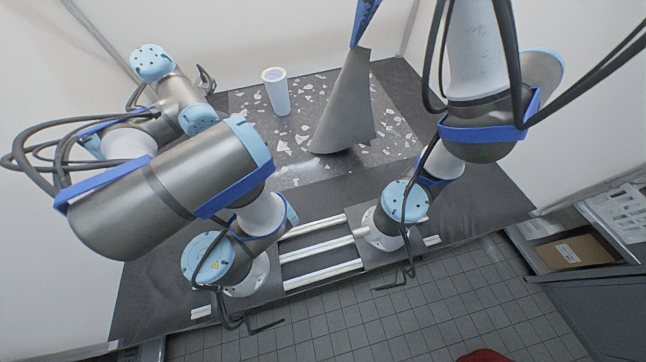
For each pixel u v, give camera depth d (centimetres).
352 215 60.9
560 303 114.1
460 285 125.4
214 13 73.4
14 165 19.2
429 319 117.4
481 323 115.6
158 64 34.0
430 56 17.0
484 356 101.2
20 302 37.6
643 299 83.9
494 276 127.2
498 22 14.9
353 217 60.5
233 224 41.1
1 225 37.7
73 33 61.9
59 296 43.2
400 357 109.5
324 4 79.9
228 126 21.3
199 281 34.8
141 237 18.4
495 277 126.9
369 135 65.6
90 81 63.4
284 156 76.3
